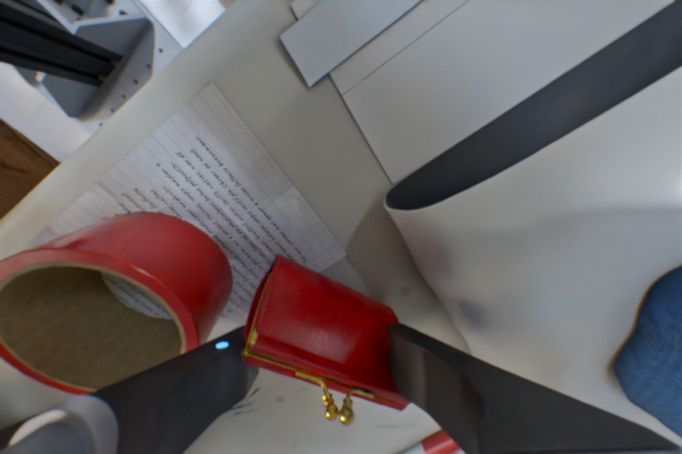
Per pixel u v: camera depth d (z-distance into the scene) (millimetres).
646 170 83
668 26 116
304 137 122
